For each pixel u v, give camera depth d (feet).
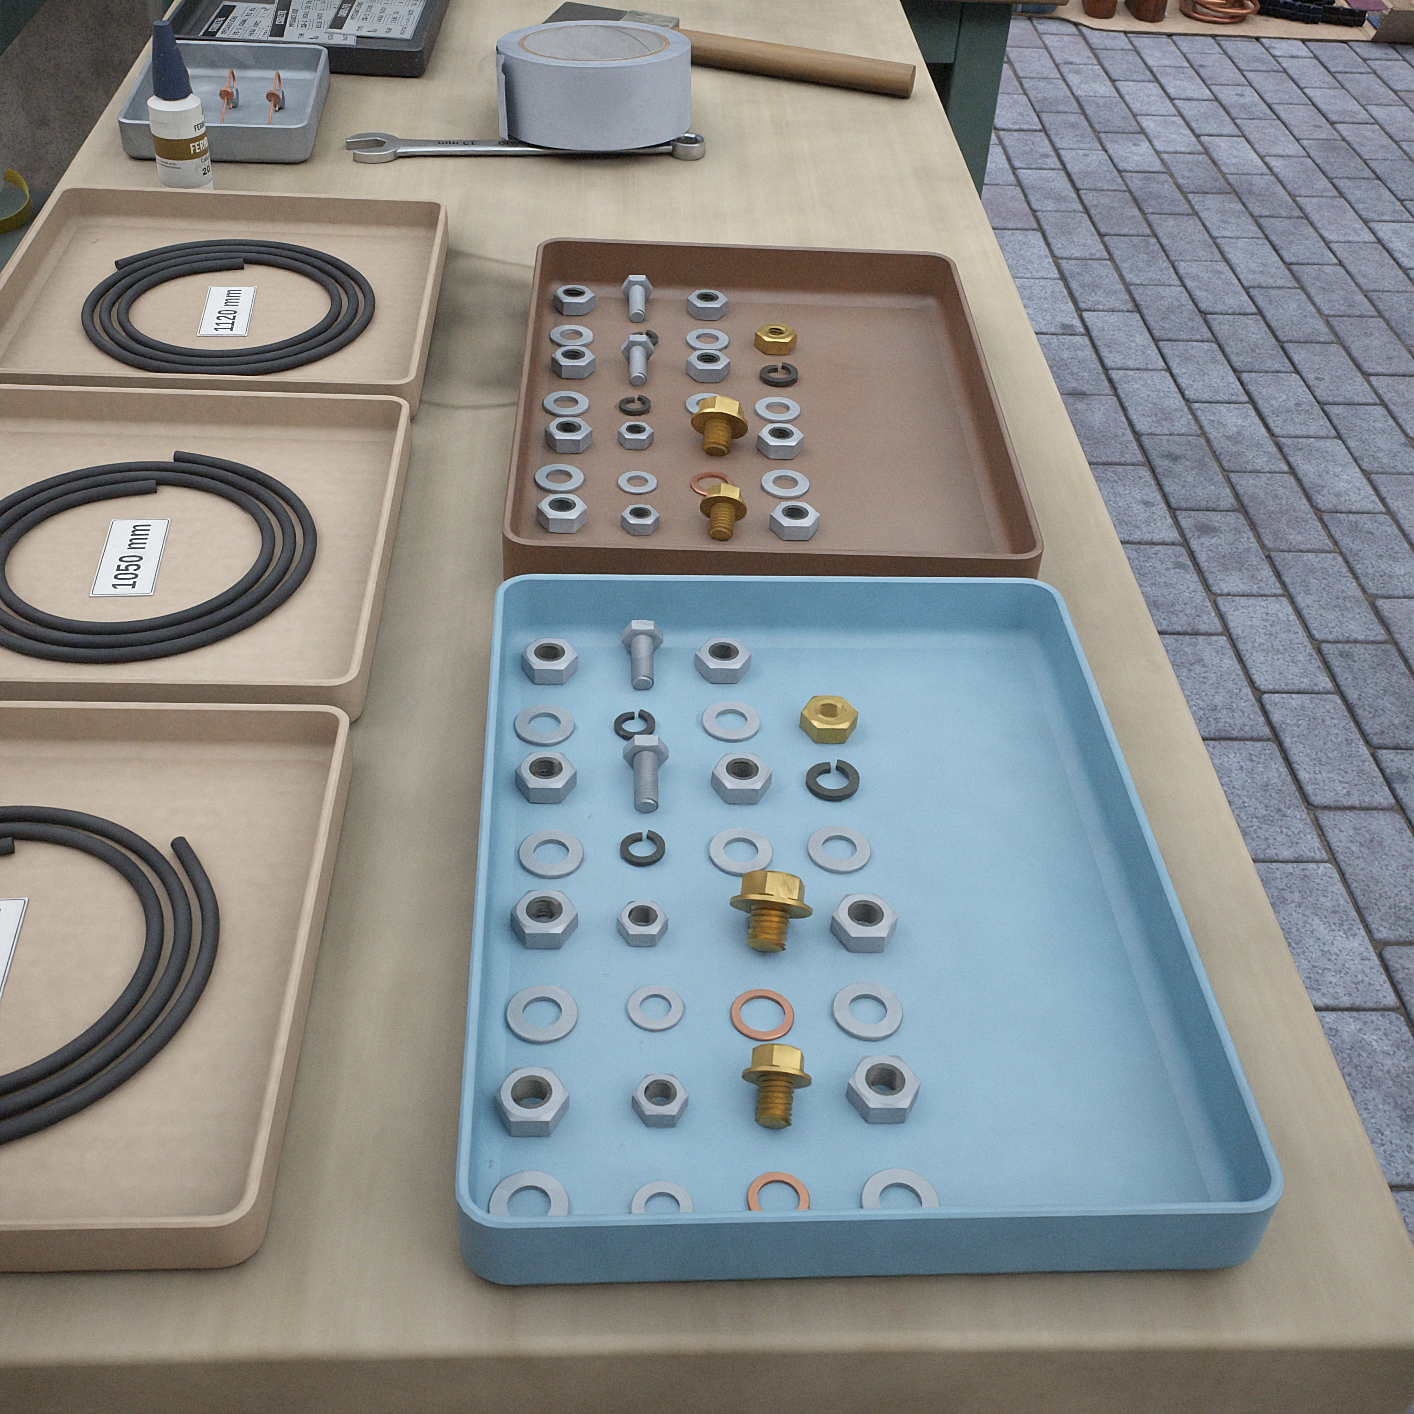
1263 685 6.656
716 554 1.970
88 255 2.655
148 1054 1.449
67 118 8.086
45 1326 1.281
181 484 2.153
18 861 1.634
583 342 2.509
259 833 1.681
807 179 3.085
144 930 1.574
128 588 1.982
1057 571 2.140
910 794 1.777
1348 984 5.448
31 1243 1.277
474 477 2.239
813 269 2.644
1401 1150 4.959
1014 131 11.247
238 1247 1.301
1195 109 11.683
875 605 1.956
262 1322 1.291
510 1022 1.503
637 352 2.442
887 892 1.663
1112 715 1.919
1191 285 9.481
